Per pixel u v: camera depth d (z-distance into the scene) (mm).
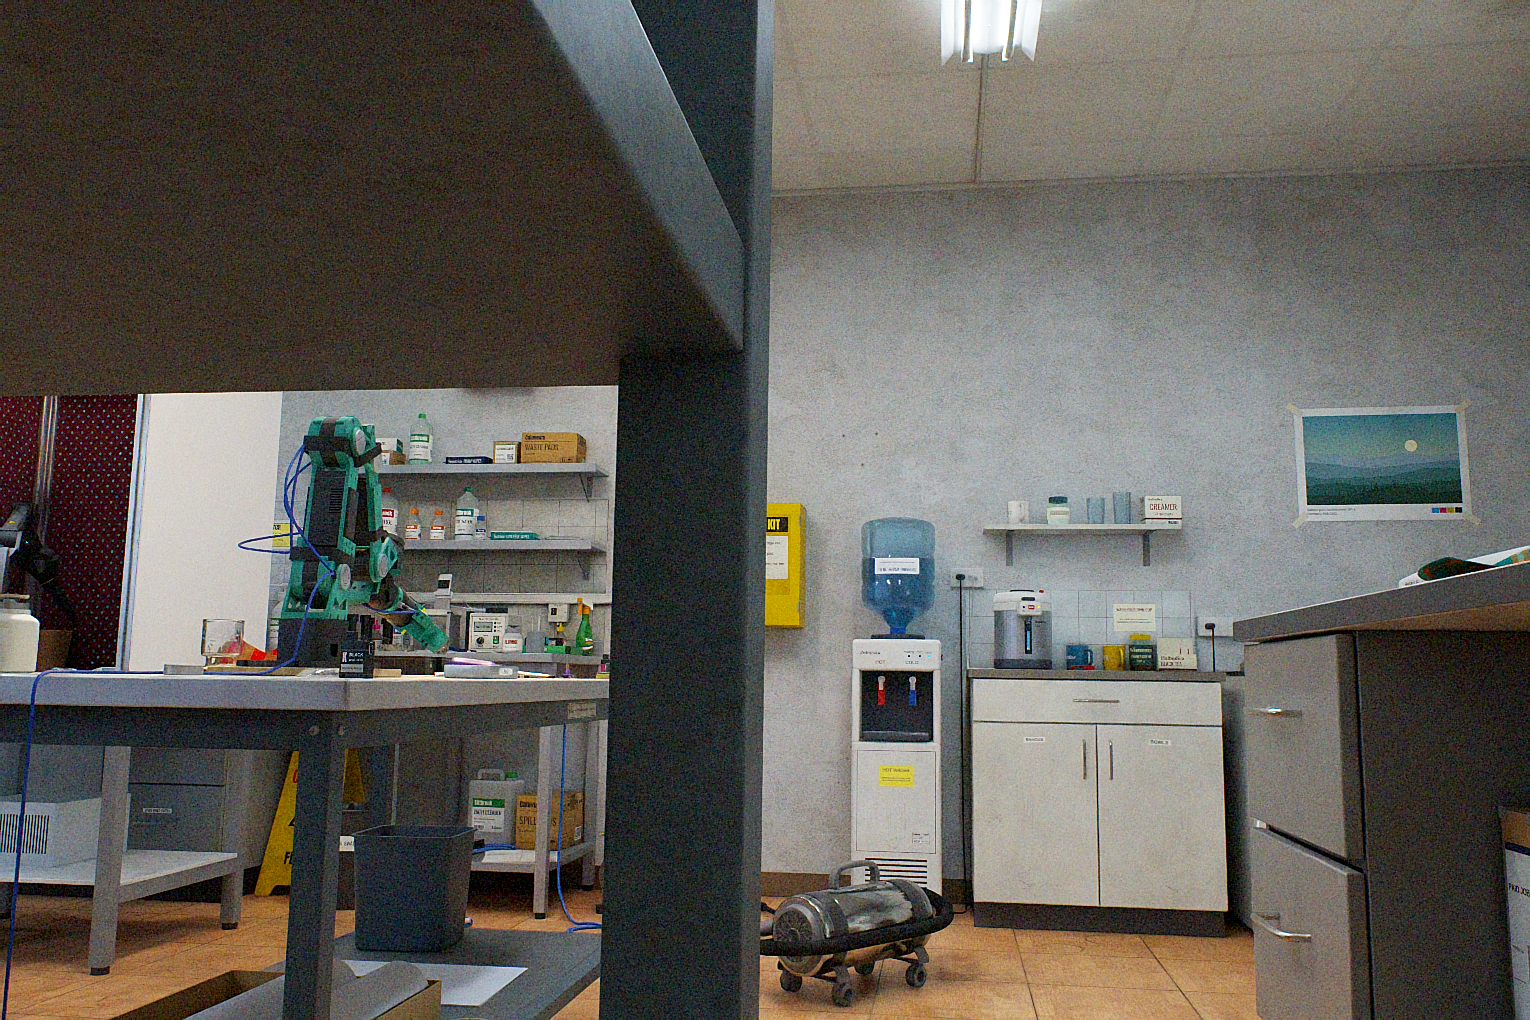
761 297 341
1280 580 4604
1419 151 4602
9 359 338
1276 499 4644
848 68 4042
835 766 4739
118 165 207
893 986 3354
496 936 2850
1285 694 1569
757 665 331
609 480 5013
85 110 186
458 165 205
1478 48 3855
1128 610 4653
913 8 3675
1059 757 4150
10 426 4164
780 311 5006
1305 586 4589
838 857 4693
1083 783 4128
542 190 215
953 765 4679
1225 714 4436
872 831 4328
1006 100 4248
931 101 4264
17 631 1574
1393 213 4722
